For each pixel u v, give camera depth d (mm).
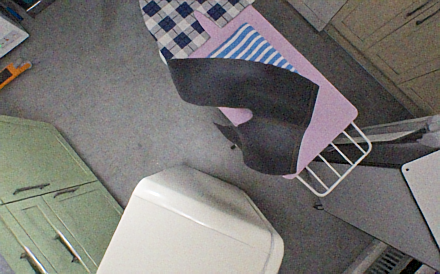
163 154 1531
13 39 1536
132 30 1650
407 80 1372
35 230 792
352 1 1279
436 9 1000
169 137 1547
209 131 1555
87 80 1596
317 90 654
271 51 677
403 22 1146
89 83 1593
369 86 1609
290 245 1459
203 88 687
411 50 1222
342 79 1614
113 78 1600
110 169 1514
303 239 1465
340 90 1603
